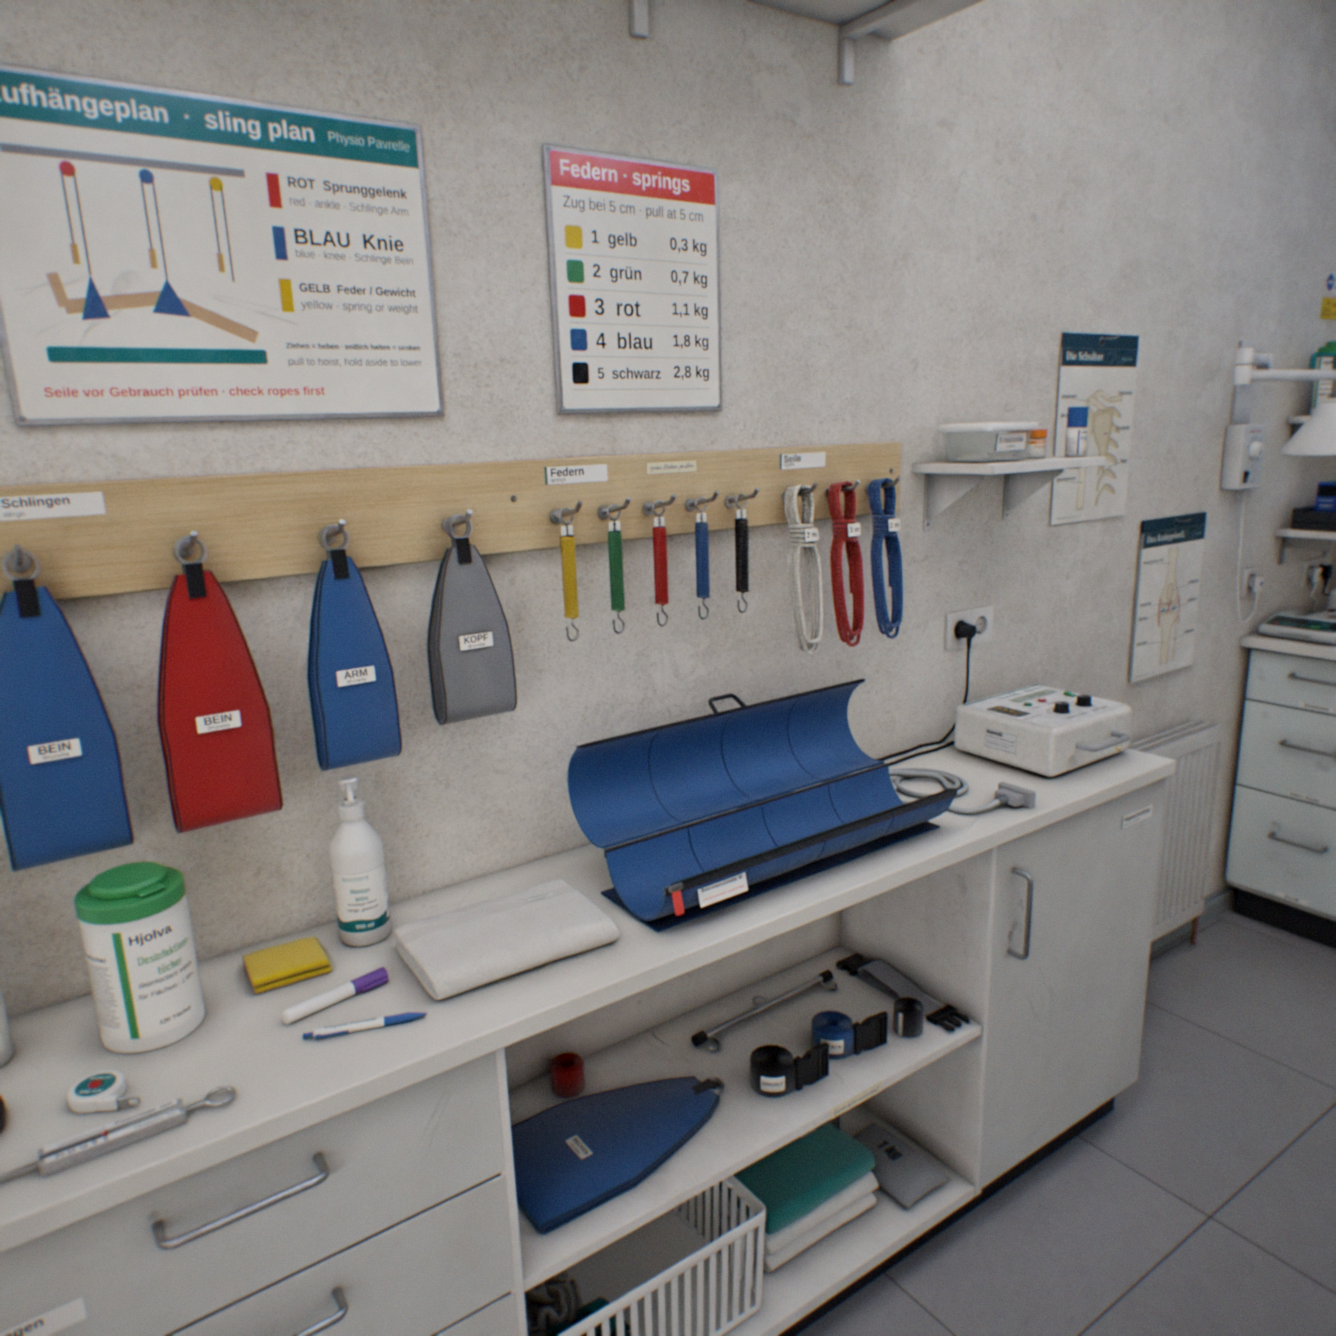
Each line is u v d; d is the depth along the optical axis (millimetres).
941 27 1820
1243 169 2476
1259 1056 2434
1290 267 2694
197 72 1168
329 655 1303
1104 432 2328
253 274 1233
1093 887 1937
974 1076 1842
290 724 1368
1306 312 2789
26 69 1071
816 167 1714
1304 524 2859
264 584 1315
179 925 1159
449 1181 1194
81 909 1111
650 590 1674
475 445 1449
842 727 1851
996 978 1798
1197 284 2451
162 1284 1014
